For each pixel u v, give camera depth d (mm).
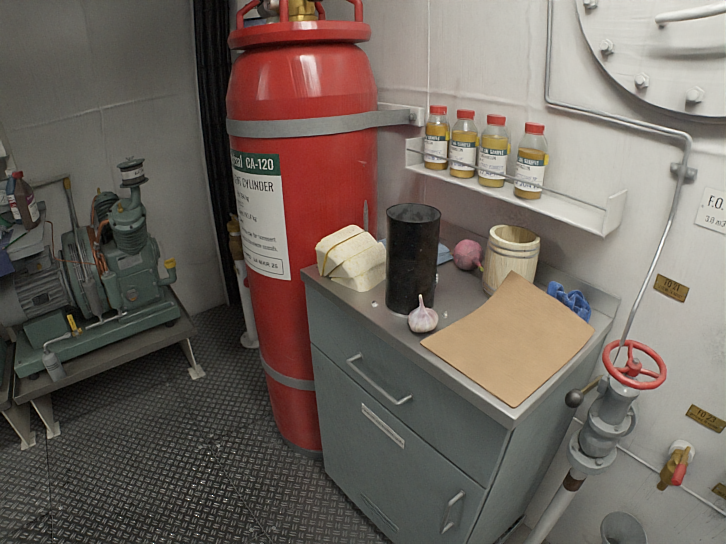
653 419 757
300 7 904
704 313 616
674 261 646
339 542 1210
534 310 787
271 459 1519
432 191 1127
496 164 848
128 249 1574
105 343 1628
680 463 608
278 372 1325
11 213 1402
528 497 1086
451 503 738
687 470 707
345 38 873
